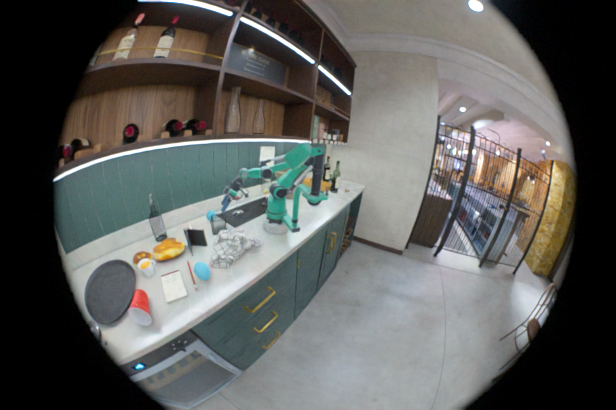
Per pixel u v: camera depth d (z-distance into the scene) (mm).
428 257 1984
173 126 390
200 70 399
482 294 1054
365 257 2013
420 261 1908
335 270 1757
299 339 924
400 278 1623
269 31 542
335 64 1542
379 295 1399
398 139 1762
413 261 1918
